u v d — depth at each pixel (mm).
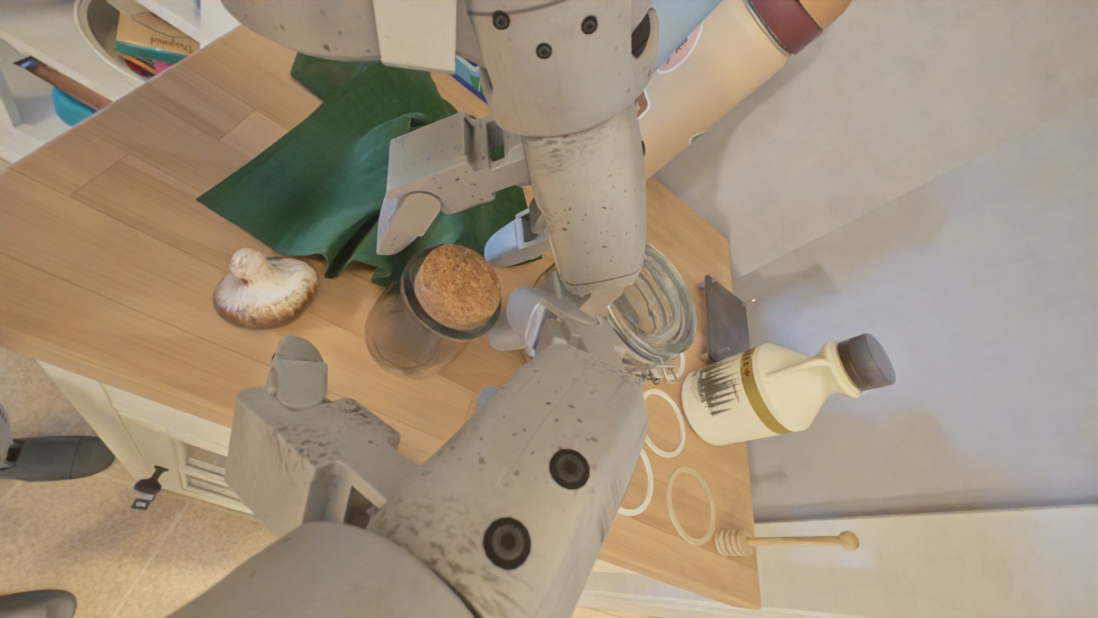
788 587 432
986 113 472
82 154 219
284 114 297
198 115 262
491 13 92
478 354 310
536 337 189
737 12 330
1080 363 357
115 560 734
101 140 227
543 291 205
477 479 80
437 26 93
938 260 487
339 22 90
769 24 321
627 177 140
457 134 157
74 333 191
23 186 201
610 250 159
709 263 588
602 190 141
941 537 360
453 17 91
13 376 751
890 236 547
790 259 660
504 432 88
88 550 721
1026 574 314
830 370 332
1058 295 389
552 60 101
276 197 266
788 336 596
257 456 104
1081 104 448
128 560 743
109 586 719
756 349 382
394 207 174
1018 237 436
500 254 265
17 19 668
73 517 726
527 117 117
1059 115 460
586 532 80
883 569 380
